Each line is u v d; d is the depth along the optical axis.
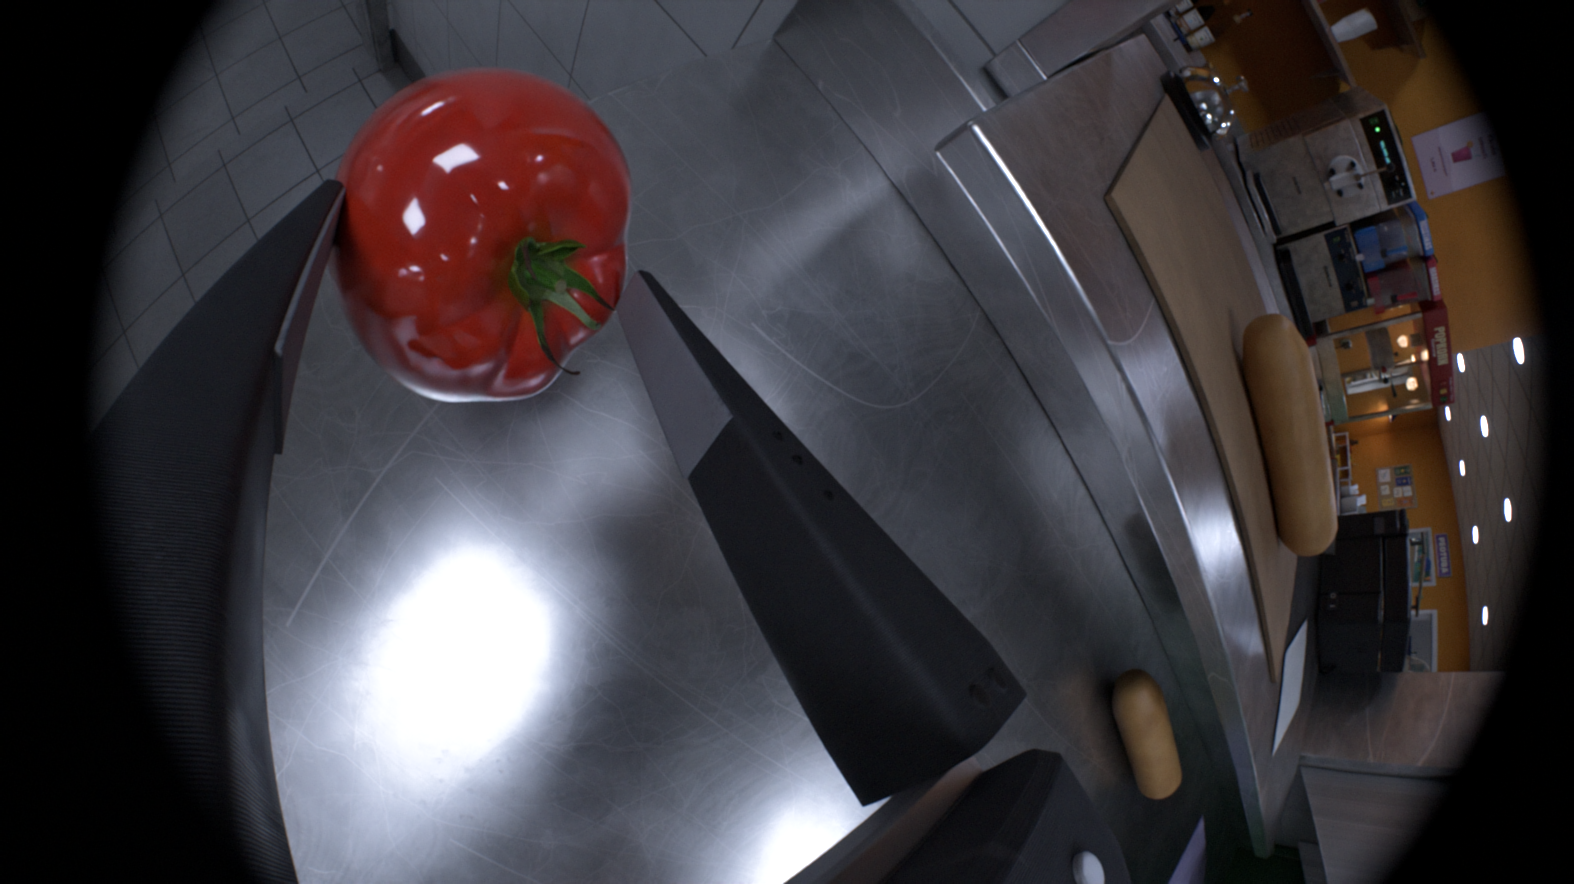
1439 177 1.027
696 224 0.248
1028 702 0.322
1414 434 5.249
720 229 0.255
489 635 0.171
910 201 0.327
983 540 0.317
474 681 0.163
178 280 0.541
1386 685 0.387
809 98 0.302
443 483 0.172
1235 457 0.235
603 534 0.204
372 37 0.717
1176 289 0.214
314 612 0.133
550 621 0.185
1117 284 0.182
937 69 0.249
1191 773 0.493
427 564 0.163
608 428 0.212
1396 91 0.994
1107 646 0.386
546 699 0.177
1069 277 0.164
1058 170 0.174
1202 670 0.426
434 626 0.159
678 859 0.187
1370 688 0.406
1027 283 0.177
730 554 0.093
